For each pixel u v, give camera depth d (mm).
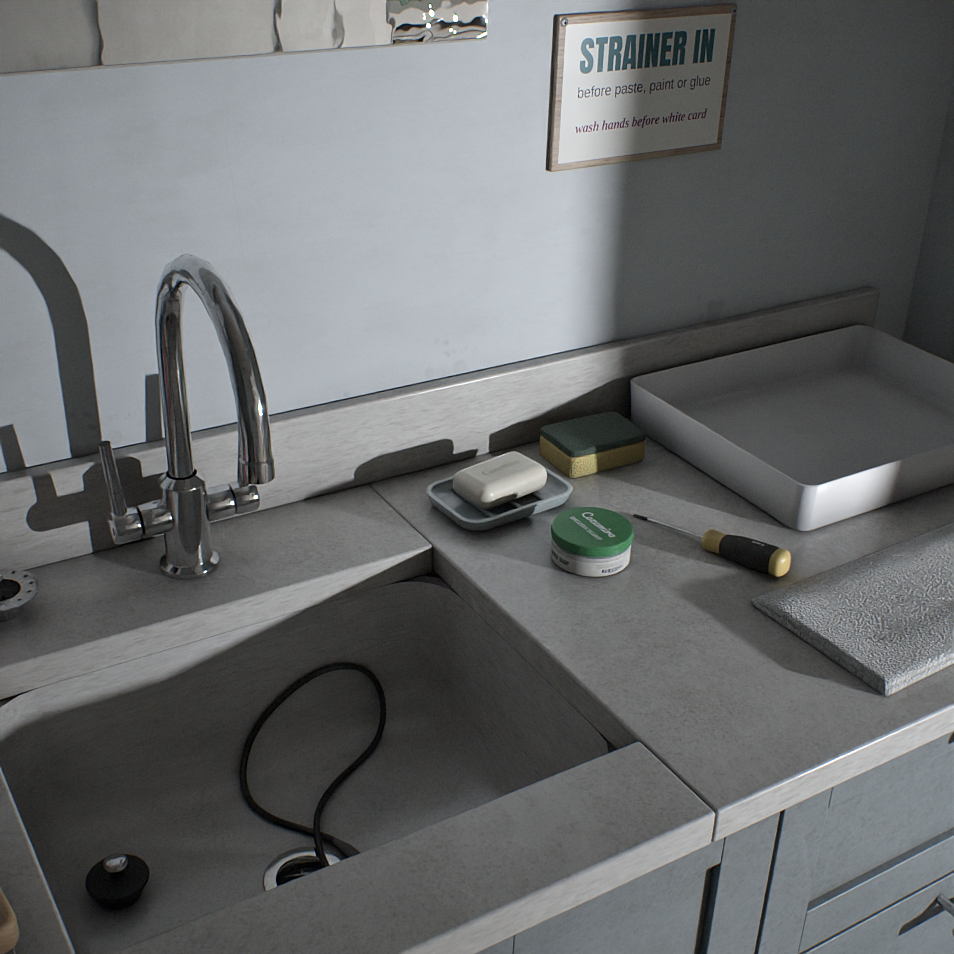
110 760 1081
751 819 906
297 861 1064
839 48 1382
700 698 988
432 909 795
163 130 1036
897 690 1003
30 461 1096
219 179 1078
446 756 1173
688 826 868
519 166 1230
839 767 939
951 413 1454
